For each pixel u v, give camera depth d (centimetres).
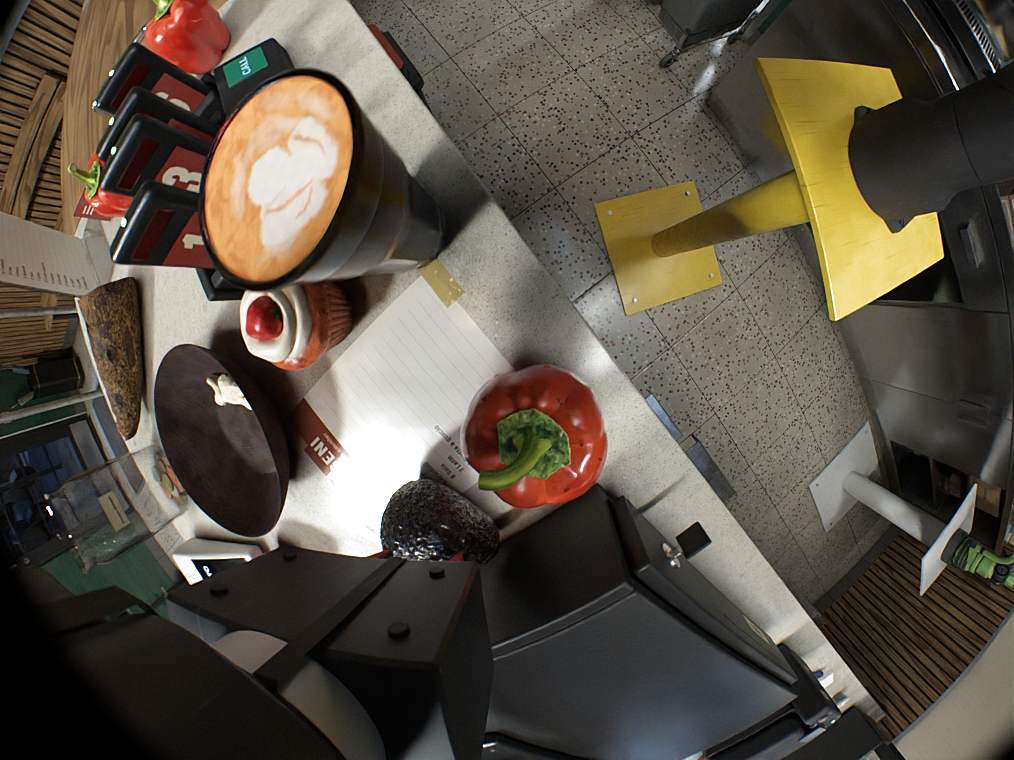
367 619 5.4
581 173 116.6
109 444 86.9
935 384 78.0
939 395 77.4
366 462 20.9
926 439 90.9
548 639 12.5
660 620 13.1
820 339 129.1
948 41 33.8
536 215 115.5
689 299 121.8
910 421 98.1
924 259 31.9
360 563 8.5
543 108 114.5
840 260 30.0
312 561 7.8
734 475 126.7
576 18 114.4
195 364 16.6
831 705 15.1
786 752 13.7
